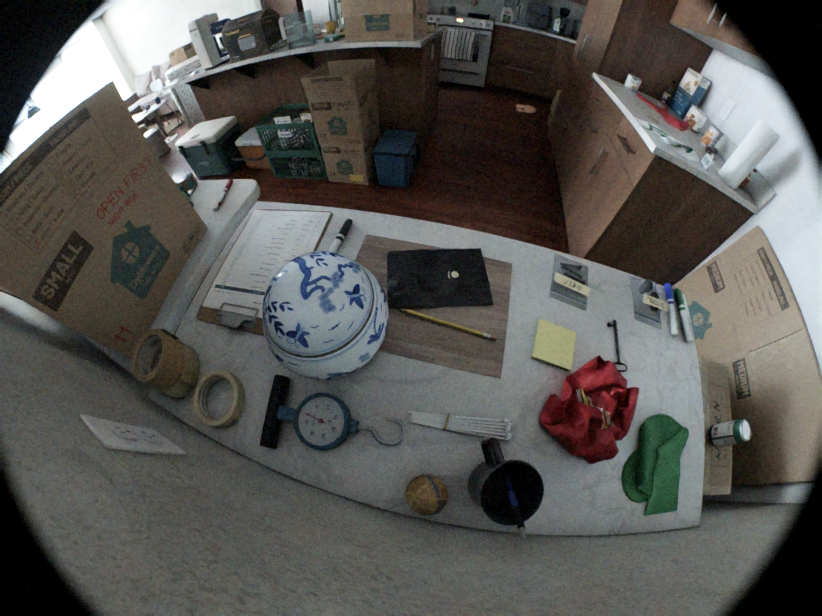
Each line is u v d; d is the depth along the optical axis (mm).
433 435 393
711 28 366
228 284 512
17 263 176
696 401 385
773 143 350
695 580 107
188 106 1923
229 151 1845
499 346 453
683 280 956
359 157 1599
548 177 1881
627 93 894
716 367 548
